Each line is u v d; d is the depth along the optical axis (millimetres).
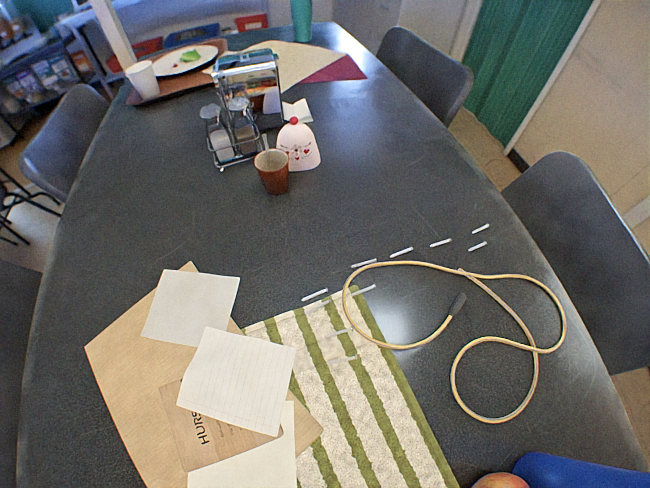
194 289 338
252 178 448
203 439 239
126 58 1167
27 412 238
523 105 1384
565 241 427
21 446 214
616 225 333
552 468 177
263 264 362
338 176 449
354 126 528
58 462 213
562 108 1105
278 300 336
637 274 298
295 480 226
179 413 251
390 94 606
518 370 281
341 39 831
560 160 407
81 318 314
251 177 450
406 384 278
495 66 1482
